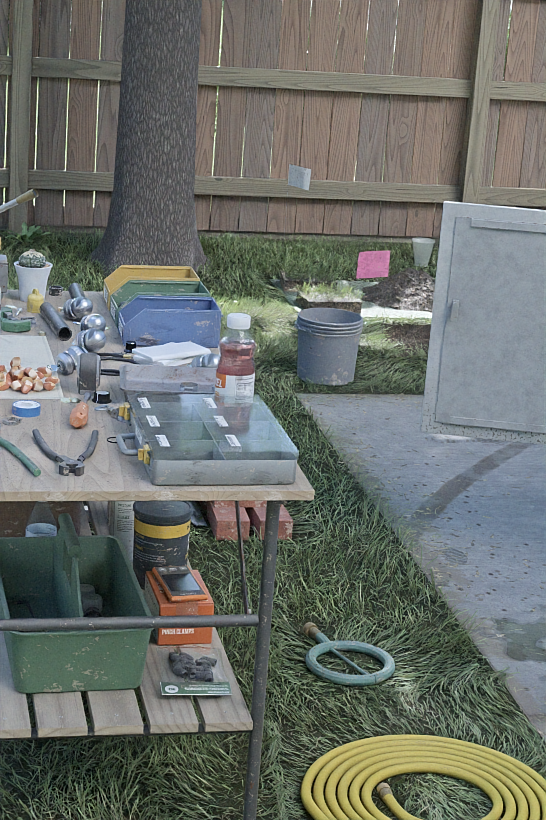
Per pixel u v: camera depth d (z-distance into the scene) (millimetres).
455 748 3579
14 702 3099
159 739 3553
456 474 5335
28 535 3568
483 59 8507
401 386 6157
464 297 4487
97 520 3996
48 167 8326
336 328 6103
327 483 5167
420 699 3825
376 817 3294
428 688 3881
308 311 6289
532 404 4549
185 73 7501
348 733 3642
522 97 8661
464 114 8667
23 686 3124
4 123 8219
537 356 4510
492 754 3569
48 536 3531
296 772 3458
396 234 8789
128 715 3082
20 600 3518
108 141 8347
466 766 3503
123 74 7553
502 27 8569
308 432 5636
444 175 8745
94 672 3144
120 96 7604
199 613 3368
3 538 3503
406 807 3360
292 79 8397
